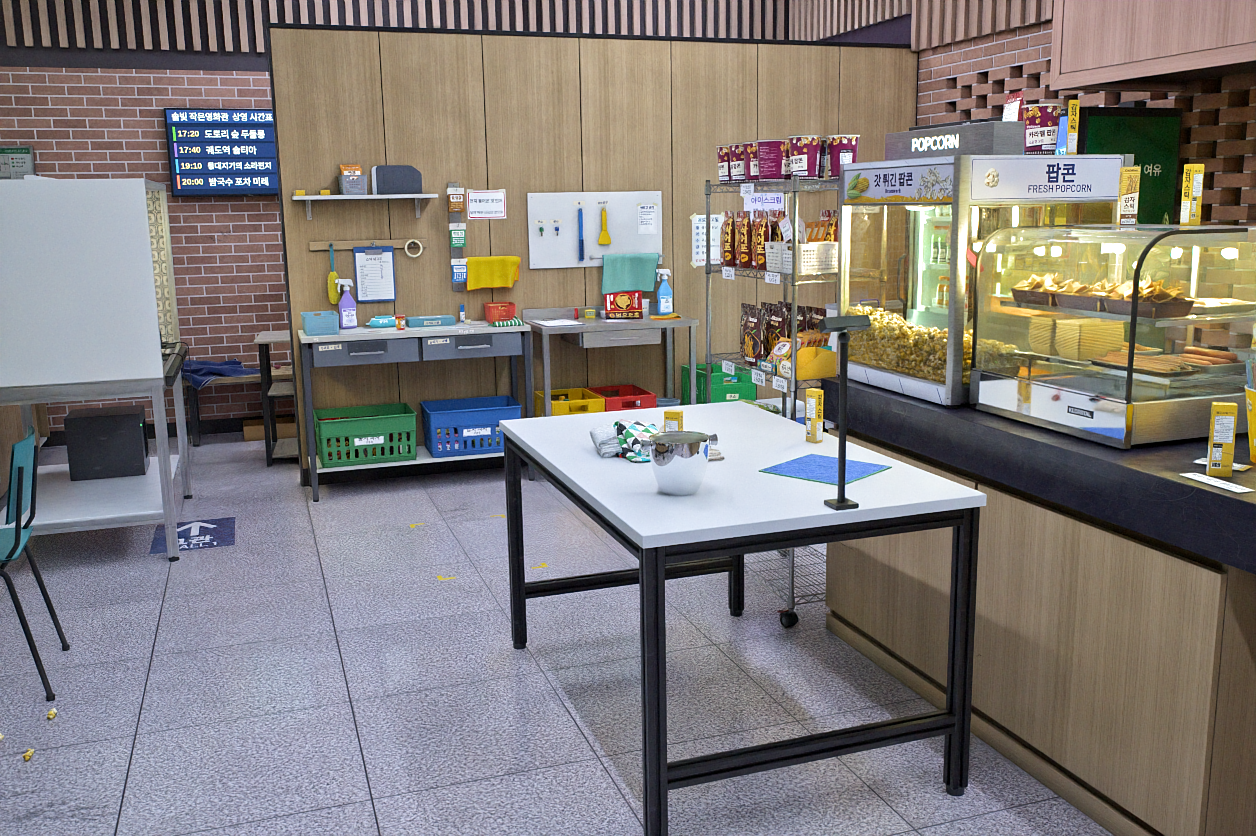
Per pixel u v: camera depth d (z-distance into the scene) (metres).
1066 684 2.738
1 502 5.835
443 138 5.983
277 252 7.458
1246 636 2.319
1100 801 2.664
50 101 6.870
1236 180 4.720
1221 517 2.229
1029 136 3.276
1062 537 2.710
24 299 4.427
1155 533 2.398
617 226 6.375
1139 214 4.950
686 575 3.951
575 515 5.404
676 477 2.661
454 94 5.962
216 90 7.165
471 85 5.983
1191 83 4.901
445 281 6.119
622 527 2.506
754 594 4.277
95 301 4.510
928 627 3.298
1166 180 4.966
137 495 5.003
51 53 6.827
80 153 6.973
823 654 3.702
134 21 6.944
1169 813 2.449
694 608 4.141
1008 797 2.801
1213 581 2.285
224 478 6.272
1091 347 2.953
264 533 5.195
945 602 3.205
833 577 3.834
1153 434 2.625
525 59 6.053
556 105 6.152
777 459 3.058
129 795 2.885
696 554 2.441
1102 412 2.659
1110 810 2.631
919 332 3.313
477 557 4.785
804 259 3.718
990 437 2.915
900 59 6.795
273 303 7.506
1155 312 2.616
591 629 3.954
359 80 5.792
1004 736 2.997
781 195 6.690
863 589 3.645
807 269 3.767
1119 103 5.017
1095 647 2.630
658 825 2.541
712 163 6.512
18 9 6.730
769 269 3.935
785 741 2.649
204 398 7.466
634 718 3.266
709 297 4.410
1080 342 2.939
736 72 6.463
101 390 4.590
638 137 6.338
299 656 3.761
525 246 6.232
